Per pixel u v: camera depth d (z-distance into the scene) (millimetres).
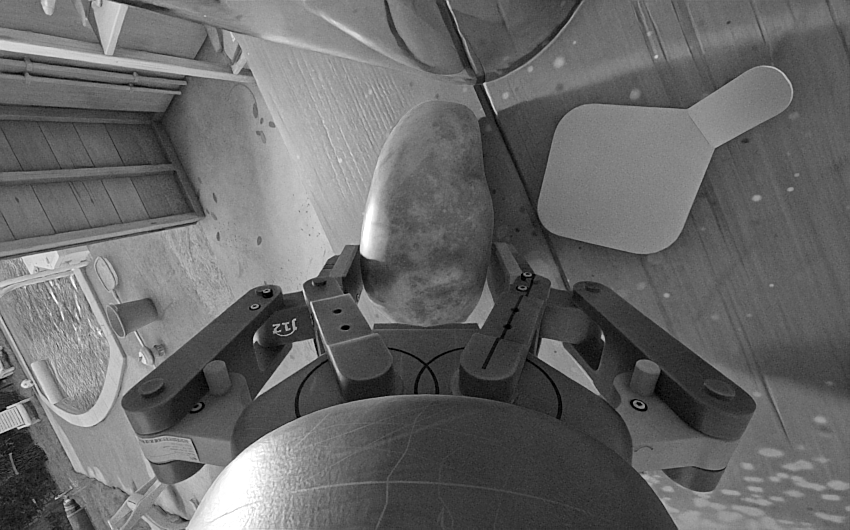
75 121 1733
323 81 205
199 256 2224
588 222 145
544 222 154
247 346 107
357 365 77
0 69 1312
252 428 73
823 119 106
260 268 1864
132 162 1870
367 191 211
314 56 204
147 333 3213
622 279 149
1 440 14828
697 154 122
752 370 133
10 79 1366
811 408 127
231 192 1812
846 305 115
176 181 2003
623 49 127
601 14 127
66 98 1556
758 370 132
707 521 156
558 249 160
